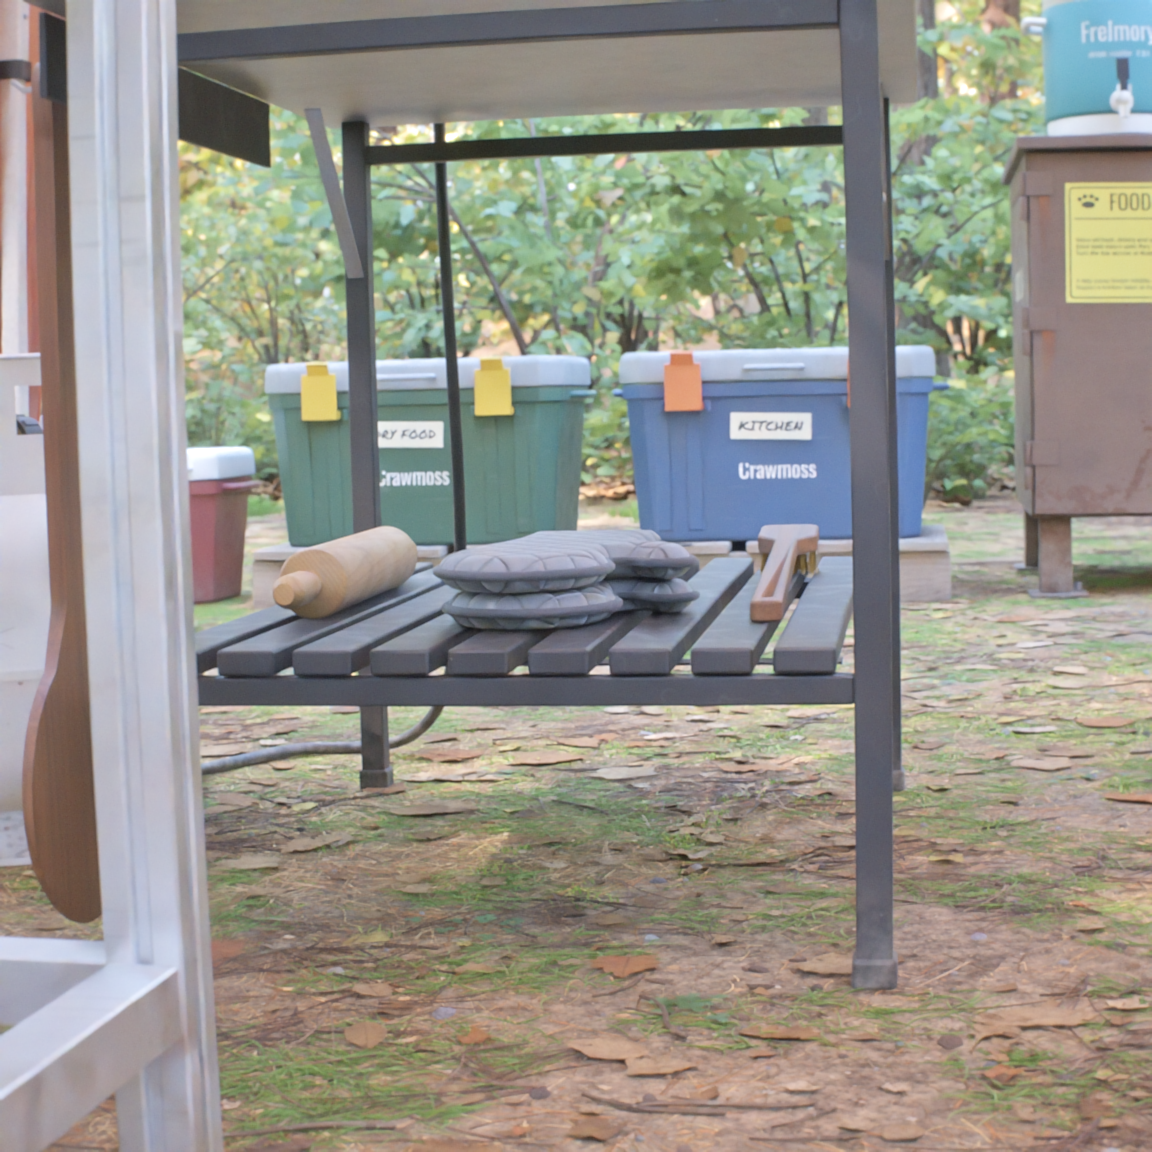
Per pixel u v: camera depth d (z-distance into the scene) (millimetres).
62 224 1551
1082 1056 1250
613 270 9060
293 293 12970
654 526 4042
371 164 2151
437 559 4072
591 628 1551
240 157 1903
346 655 1457
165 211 985
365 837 1967
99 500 979
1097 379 3877
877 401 1387
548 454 4070
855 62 1369
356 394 2170
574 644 1456
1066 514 3933
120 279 969
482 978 1473
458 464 2232
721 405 3984
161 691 982
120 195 964
